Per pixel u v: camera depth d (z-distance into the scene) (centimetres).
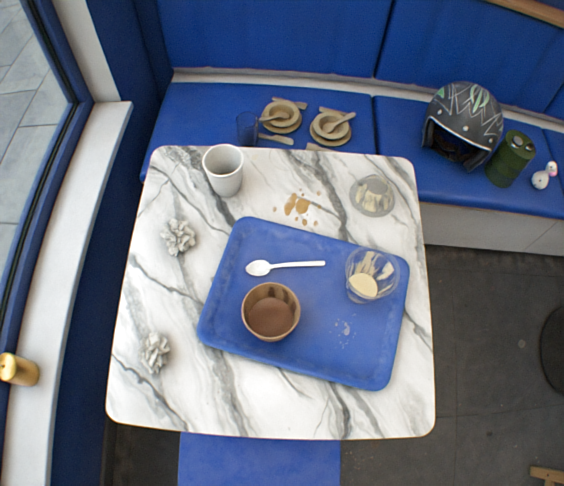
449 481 122.3
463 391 136.9
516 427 130.0
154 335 66.6
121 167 126.7
